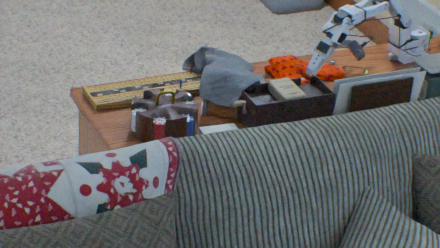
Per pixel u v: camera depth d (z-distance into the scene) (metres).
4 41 4.826
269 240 2.465
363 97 2.873
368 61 3.212
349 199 2.518
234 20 5.141
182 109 2.762
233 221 2.447
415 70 2.936
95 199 2.294
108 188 2.311
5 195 2.244
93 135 2.886
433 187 2.558
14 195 2.249
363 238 2.458
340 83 2.861
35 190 2.265
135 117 2.746
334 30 2.984
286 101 2.799
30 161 4.026
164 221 2.261
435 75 2.962
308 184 2.477
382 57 3.239
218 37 4.979
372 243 2.447
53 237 2.168
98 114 2.867
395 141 2.573
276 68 3.081
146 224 2.242
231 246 2.456
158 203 2.269
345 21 2.973
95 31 4.960
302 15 5.230
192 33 4.999
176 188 2.442
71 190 2.282
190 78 3.020
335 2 5.279
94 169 2.324
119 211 2.241
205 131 2.810
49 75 4.587
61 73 4.608
